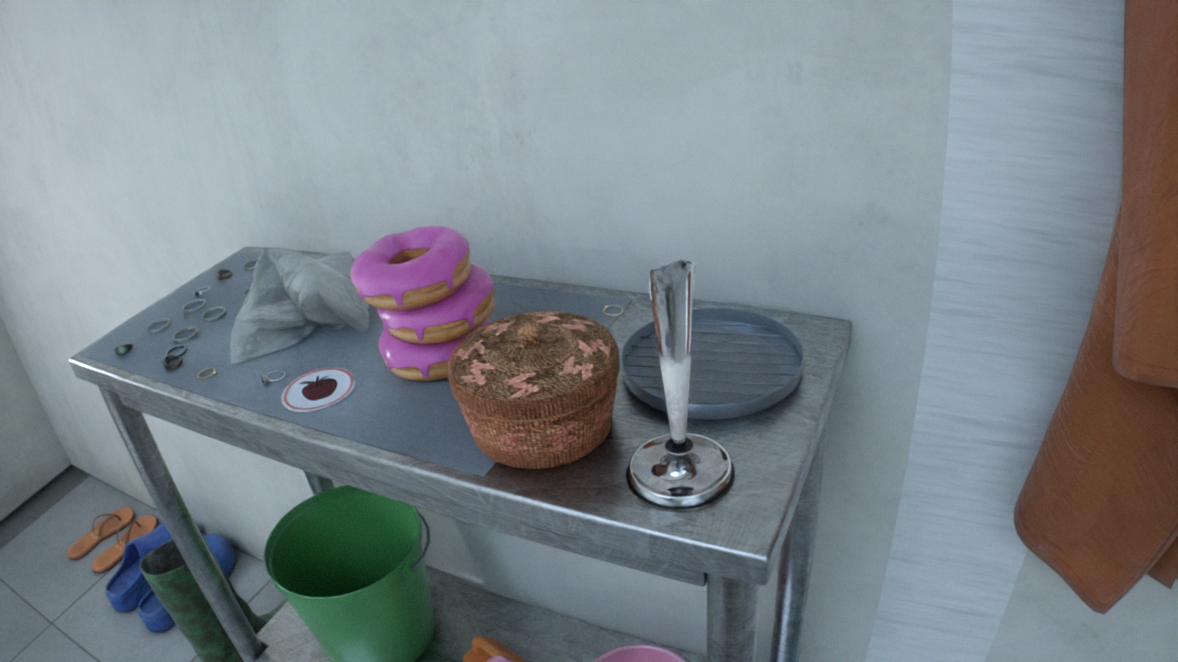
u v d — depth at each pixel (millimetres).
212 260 1095
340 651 990
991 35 526
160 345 793
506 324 601
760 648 995
